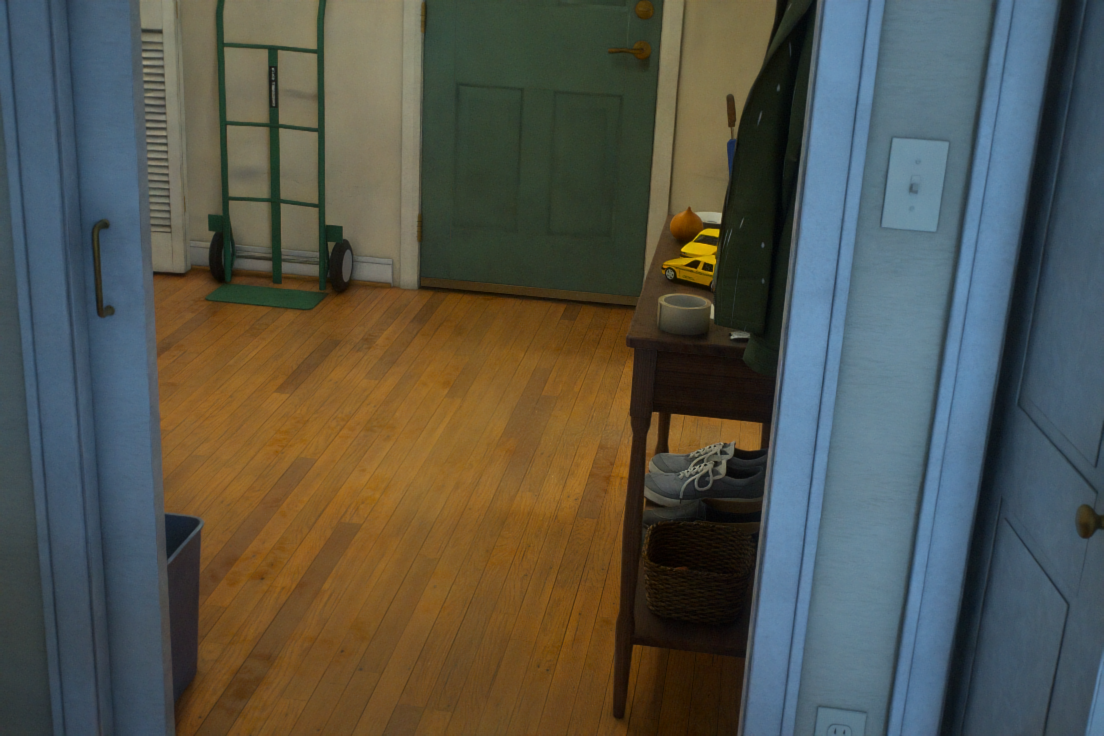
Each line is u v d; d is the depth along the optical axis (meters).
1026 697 1.750
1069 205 1.676
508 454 3.951
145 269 2.005
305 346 4.720
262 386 4.351
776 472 1.892
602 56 5.020
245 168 5.359
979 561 1.936
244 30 5.184
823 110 1.728
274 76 5.050
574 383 4.515
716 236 2.941
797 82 2.094
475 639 3.008
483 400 4.334
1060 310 1.690
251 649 2.926
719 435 4.162
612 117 5.091
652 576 2.726
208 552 3.316
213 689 2.781
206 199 5.424
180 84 5.195
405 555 3.352
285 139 5.297
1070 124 1.690
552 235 5.266
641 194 5.162
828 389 1.837
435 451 3.945
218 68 5.036
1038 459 1.738
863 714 2.001
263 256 5.339
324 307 5.132
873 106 1.730
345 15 5.110
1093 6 1.628
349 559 3.319
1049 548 1.693
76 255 1.977
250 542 3.375
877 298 1.807
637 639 2.688
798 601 1.944
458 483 3.751
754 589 2.035
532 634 3.039
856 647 1.974
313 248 5.423
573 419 4.223
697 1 4.908
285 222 5.406
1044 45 1.665
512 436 4.075
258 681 2.815
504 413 4.241
